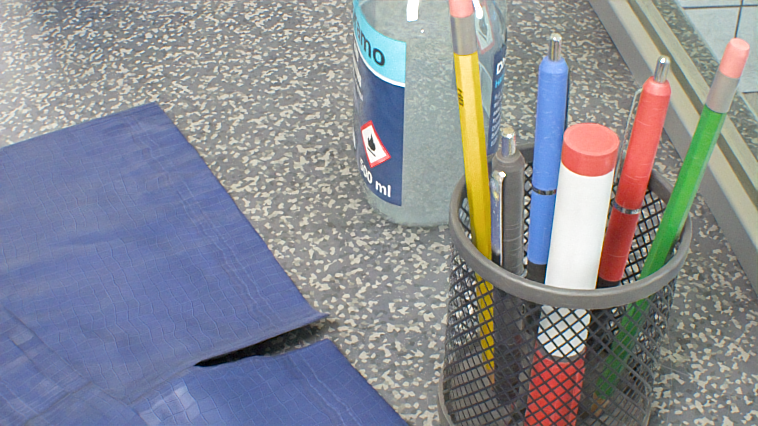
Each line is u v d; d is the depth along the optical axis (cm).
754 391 47.9
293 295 51.9
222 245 54.3
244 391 46.3
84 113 62.7
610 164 37.3
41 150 59.8
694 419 46.8
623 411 42.8
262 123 62.1
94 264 53.3
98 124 61.6
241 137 61.1
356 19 52.6
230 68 66.1
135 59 66.8
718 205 55.8
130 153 59.7
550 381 43.0
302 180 58.4
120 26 69.6
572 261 39.5
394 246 54.8
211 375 45.9
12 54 67.4
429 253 54.4
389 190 54.4
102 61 66.7
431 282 53.0
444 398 46.5
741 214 53.7
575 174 37.4
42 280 52.4
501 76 52.1
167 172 58.4
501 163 37.1
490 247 43.4
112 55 67.1
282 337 50.3
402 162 53.1
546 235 44.8
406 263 53.9
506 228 38.6
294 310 51.1
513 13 71.0
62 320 50.5
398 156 53.0
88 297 51.6
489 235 43.1
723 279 53.2
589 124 38.1
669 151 60.7
